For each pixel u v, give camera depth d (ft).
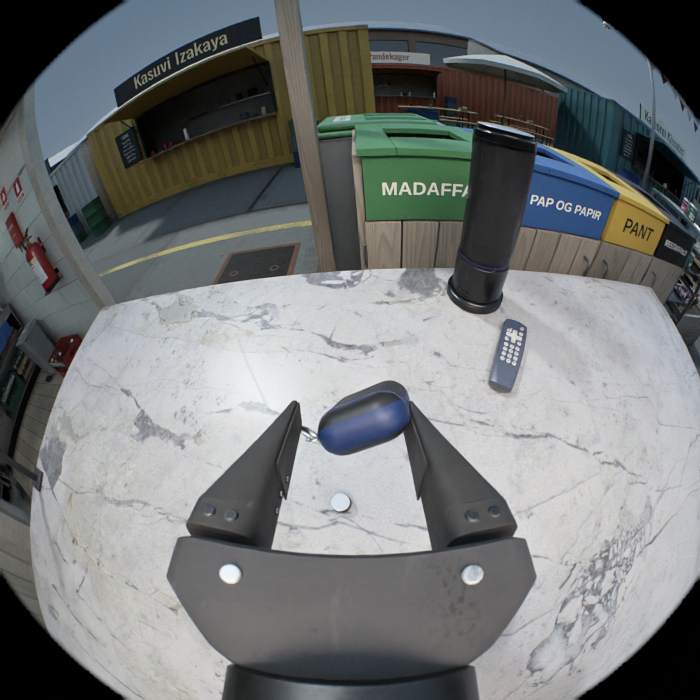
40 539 0.646
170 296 2.093
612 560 0.597
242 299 1.927
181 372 1.566
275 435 0.381
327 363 1.517
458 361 1.448
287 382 1.464
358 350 1.553
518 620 0.592
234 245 7.730
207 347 1.673
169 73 7.182
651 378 1.154
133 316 2.009
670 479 0.691
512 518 0.224
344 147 3.264
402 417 0.399
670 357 1.203
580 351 1.389
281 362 1.548
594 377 1.264
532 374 1.344
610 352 1.348
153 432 1.313
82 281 3.916
